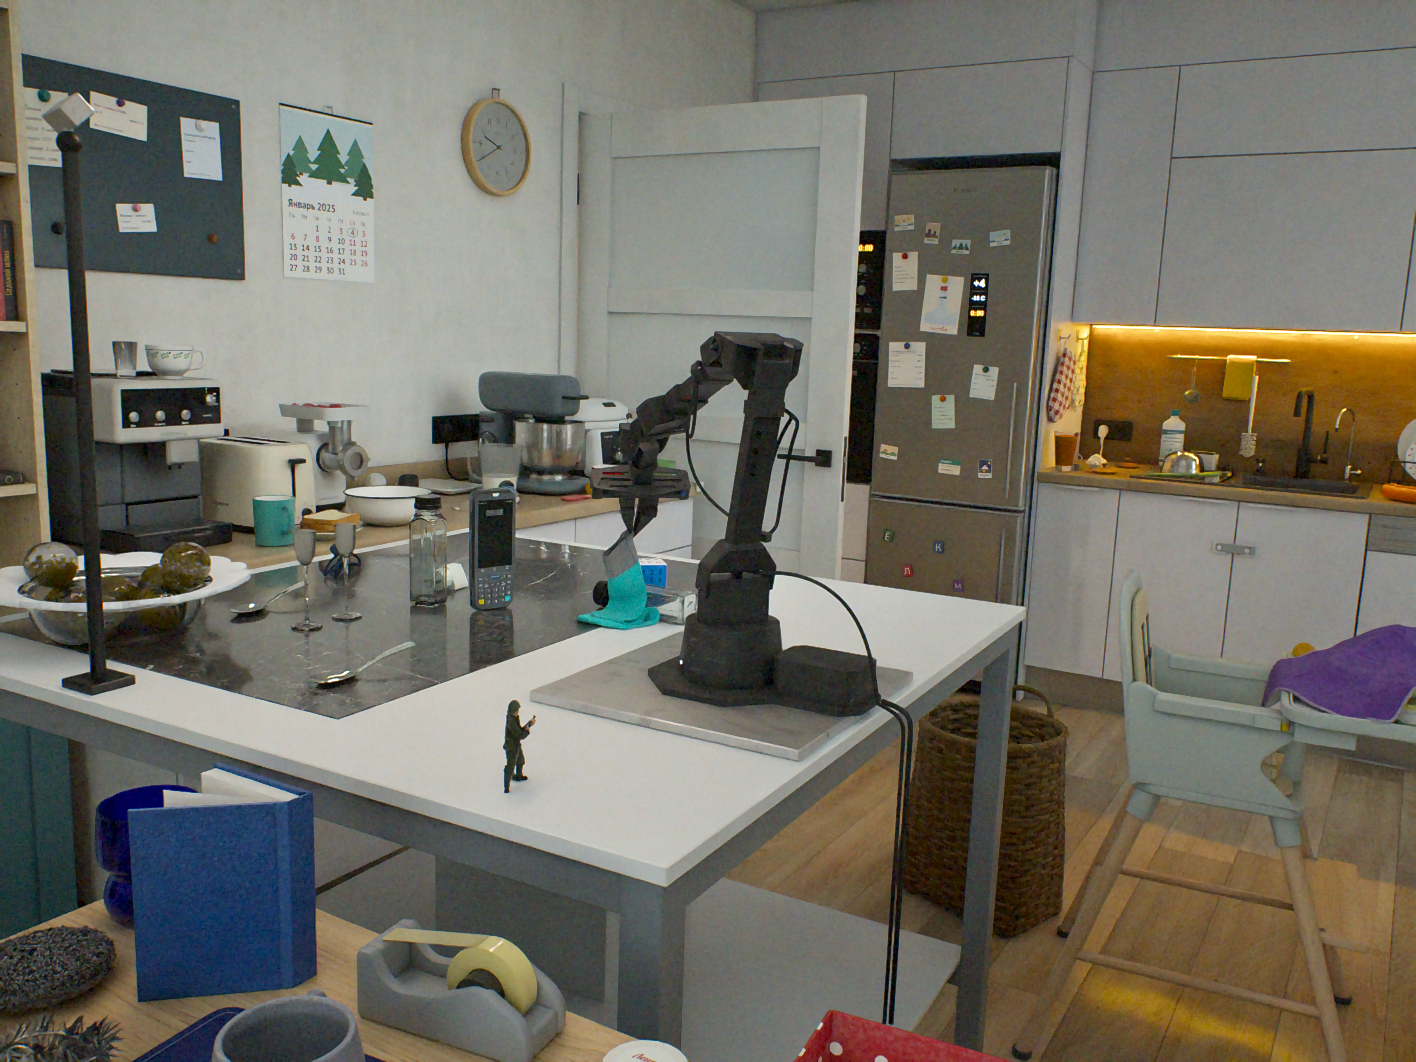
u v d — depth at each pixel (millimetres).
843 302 3489
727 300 3694
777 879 2995
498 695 1491
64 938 920
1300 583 3999
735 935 2244
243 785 932
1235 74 4151
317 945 986
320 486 2825
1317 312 4113
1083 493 4337
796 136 3502
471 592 1904
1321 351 4383
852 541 4847
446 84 3372
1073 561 4387
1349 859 3240
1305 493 3979
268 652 1635
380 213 3221
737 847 1178
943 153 4446
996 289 4295
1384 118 3939
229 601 1916
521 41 3616
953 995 2496
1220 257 4250
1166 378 4676
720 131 3631
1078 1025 2401
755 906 2361
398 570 2200
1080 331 4688
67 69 2446
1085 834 3341
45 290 2473
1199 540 4149
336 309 3131
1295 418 4457
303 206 2999
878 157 4580
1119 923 2833
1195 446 4653
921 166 4709
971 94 4363
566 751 1304
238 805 887
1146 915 2877
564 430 3282
